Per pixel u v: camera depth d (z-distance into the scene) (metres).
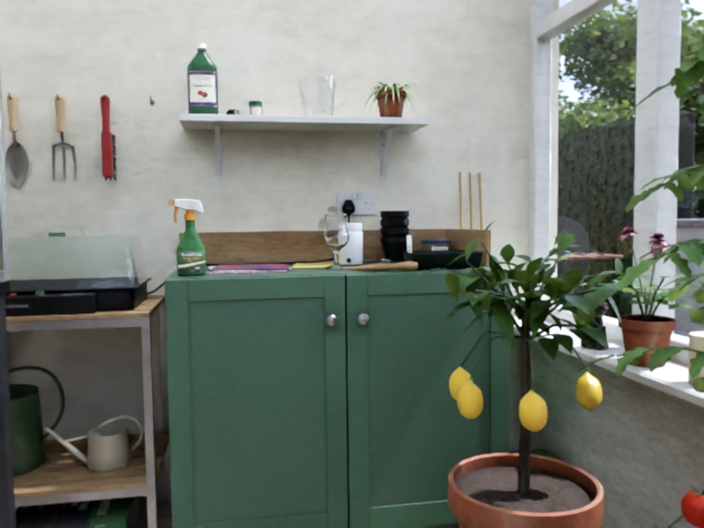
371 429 1.859
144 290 2.049
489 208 2.454
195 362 1.755
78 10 2.146
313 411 1.824
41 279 2.063
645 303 1.566
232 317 1.766
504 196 2.462
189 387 1.753
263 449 1.805
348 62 2.321
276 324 1.789
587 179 5.058
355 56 2.324
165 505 2.252
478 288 1.353
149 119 2.210
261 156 2.286
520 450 1.452
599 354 1.761
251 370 1.784
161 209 2.236
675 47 1.711
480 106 2.422
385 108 2.174
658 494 1.678
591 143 5.027
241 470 1.797
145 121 2.208
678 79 1.027
